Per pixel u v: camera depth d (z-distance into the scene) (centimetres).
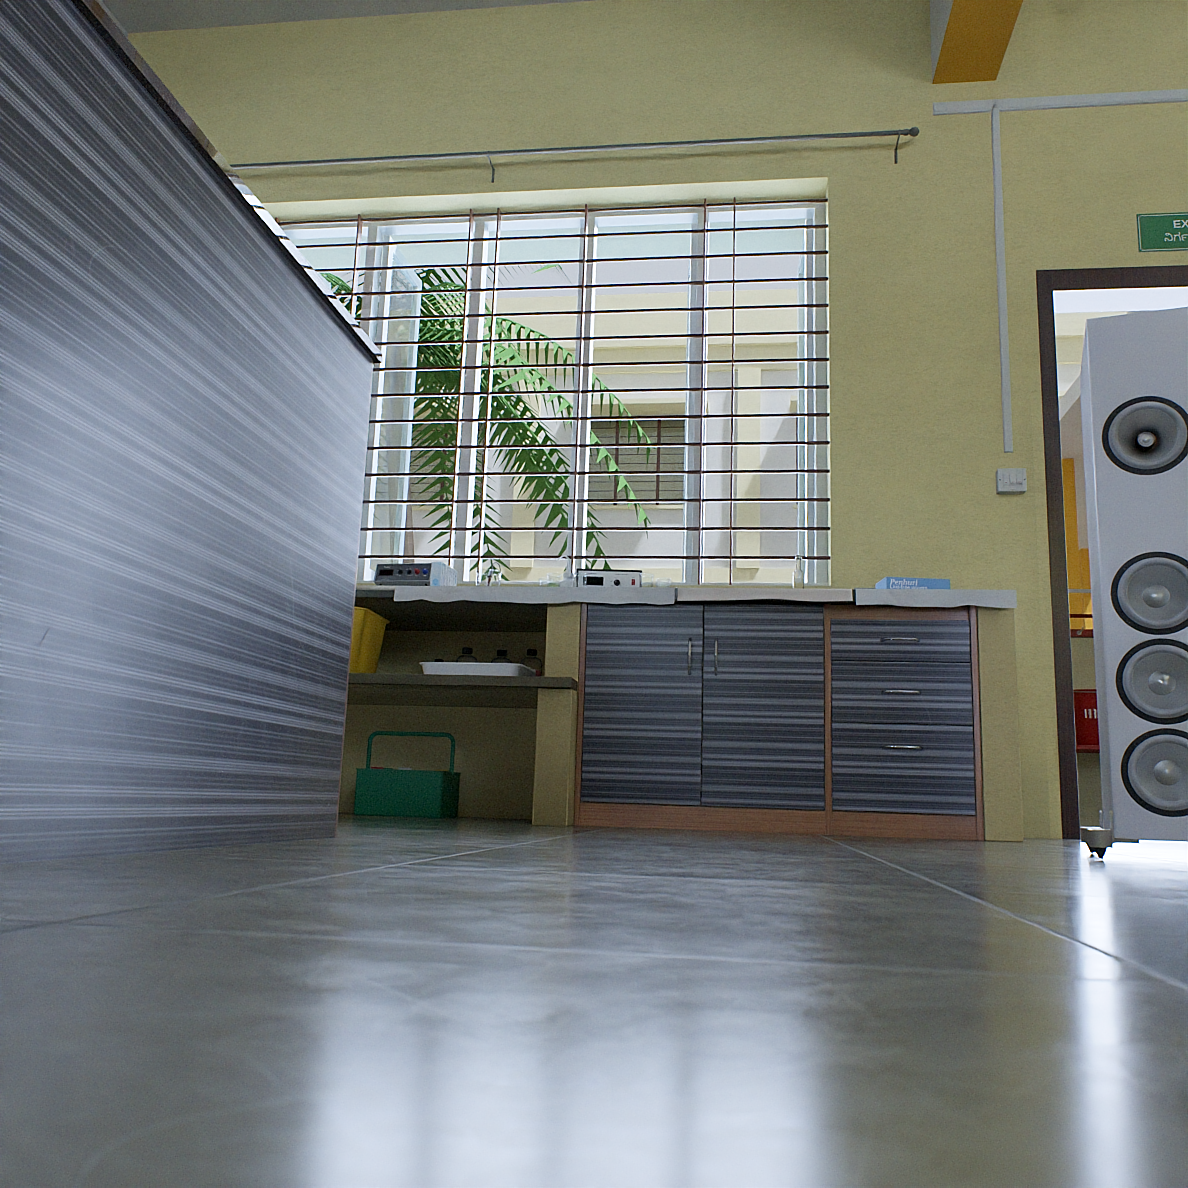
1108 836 202.7
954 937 68.8
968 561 398.5
